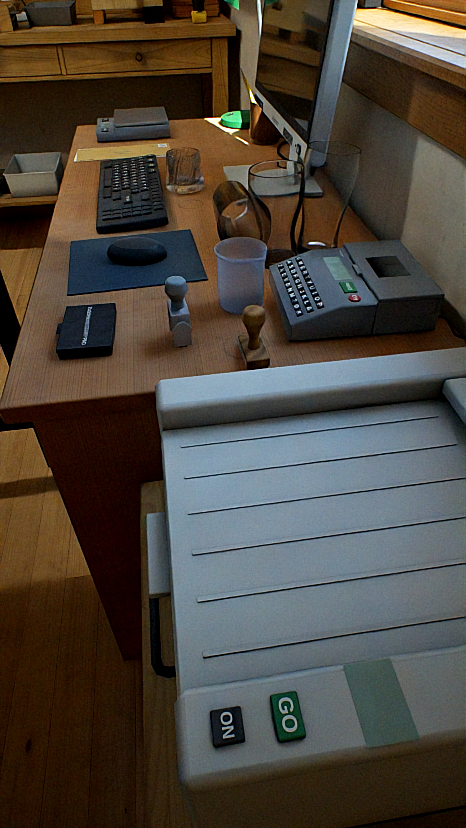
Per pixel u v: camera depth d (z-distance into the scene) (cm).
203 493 45.5
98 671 109.7
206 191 112.3
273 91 106.0
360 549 41.0
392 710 29.9
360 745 28.7
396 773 31.3
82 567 128.1
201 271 84.2
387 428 51.1
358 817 38.8
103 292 80.3
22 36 196.2
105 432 66.6
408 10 100.0
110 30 198.7
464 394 50.5
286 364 65.5
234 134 145.2
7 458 156.2
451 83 61.8
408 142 82.7
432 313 68.2
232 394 51.3
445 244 75.2
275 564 40.1
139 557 86.4
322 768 28.5
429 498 44.5
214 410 51.0
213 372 64.6
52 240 95.1
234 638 35.9
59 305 77.6
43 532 136.1
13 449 159.0
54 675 109.3
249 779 28.1
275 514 43.6
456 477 46.1
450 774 33.6
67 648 113.4
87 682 108.1
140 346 69.2
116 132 140.4
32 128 269.2
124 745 99.5
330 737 29.0
